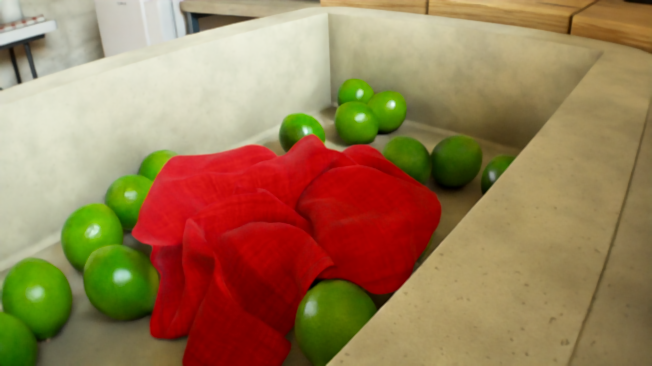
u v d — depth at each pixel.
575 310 0.128
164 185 0.352
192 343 0.268
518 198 0.184
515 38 0.471
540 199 0.183
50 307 0.271
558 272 0.143
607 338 0.117
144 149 0.448
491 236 0.162
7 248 0.355
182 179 0.365
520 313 0.129
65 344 0.282
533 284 0.139
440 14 0.590
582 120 0.257
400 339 0.123
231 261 0.297
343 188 0.352
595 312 0.126
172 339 0.291
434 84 0.556
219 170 0.400
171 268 0.327
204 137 0.507
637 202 0.178
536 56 0.464
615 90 0.307
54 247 0.380
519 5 0.537
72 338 0.288
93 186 0.412
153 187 0.357
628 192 0.186
